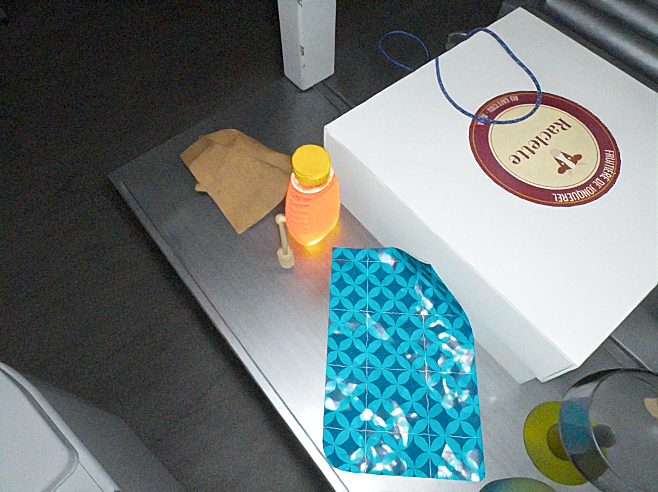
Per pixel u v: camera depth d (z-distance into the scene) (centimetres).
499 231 44.7
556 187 47.2
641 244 44.0
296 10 59.0
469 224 45.1
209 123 68.4
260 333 52.9
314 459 42.1
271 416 125.6
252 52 196.1
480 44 57.8
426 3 82.2
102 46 198.0
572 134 50.6
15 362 132.5
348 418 48.4
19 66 192.1
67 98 183.1
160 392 128.6
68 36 201.3
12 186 162.4
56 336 136.2
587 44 76.0
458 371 50.7
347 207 60.6
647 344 52.3
